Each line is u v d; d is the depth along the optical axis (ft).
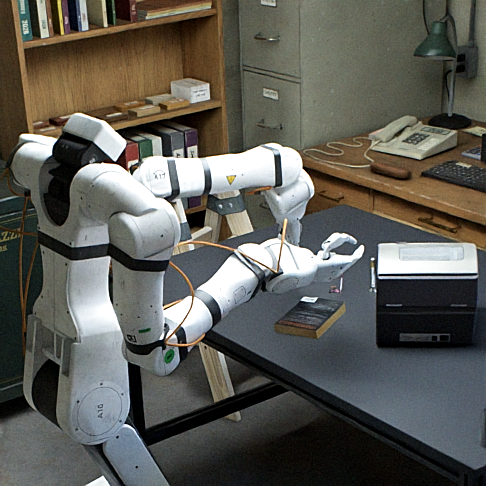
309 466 11.600
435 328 8.307
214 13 13.247
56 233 7.203
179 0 13.392
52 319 7.503
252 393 11.560
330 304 9.060
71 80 13.515
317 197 12.945
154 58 14.001
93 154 6.956
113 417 7.653
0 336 12.268
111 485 8.444
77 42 13.369
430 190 11.435
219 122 13.944
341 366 8.232
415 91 13.789
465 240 11.128
